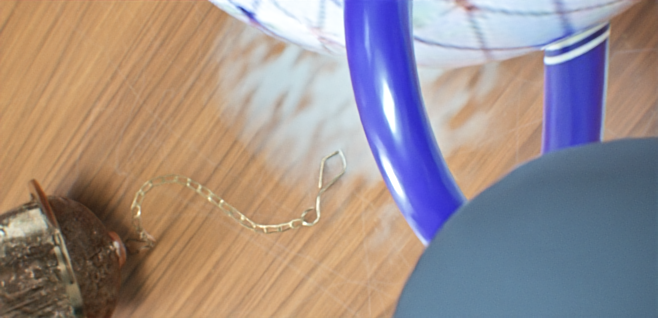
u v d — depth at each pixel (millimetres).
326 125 420
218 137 438
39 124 471
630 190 56
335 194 420
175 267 449
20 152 475
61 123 467
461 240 56
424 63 305
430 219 261
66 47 463
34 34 469
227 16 434
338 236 421
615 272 52
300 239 427
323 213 423
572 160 60
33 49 470
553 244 54
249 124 433
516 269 53
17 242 428
